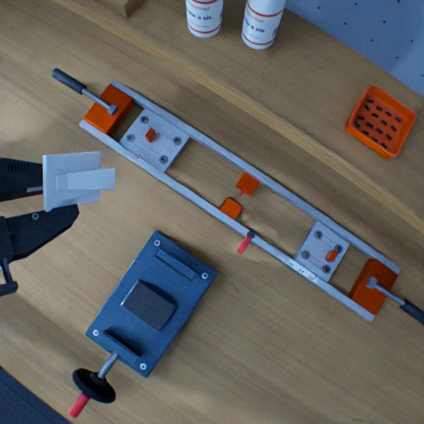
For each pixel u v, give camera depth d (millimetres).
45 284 636
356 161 435
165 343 574
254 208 659
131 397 609
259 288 639
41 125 679
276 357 622
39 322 625
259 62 453
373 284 589
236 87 447
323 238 625
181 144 647
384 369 618
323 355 622
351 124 421
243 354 622
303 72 452
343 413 607
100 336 541
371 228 656
